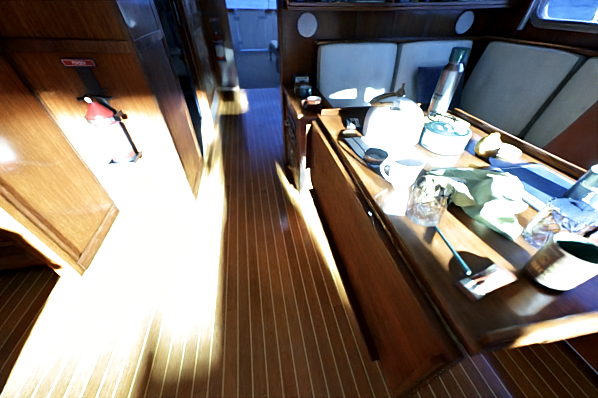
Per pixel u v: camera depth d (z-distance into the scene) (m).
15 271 1.293
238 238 1.478
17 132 1.049
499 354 1.021
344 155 0.818
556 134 1.297
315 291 1.220
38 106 1.165
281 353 1.006
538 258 0.445
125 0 1.097
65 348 1.019
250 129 2.679
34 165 1.101
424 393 0.915
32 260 1.202
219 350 1.012
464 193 0.631
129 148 1.314
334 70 1.576
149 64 1.247
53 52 1.073
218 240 1.464
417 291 0.470
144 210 1.657
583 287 0.455
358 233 0.709
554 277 0.427
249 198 1.769
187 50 2.263
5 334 1.062
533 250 0.518
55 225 1.161
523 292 0.444
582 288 0.453
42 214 1.105
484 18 1.691
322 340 1.047
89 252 1.329
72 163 1.310
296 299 1.187
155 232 1.506
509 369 0.983
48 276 1.270
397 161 0.681
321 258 1.375
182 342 1.033
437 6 1.431
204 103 2.491
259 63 5.323
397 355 0.563
